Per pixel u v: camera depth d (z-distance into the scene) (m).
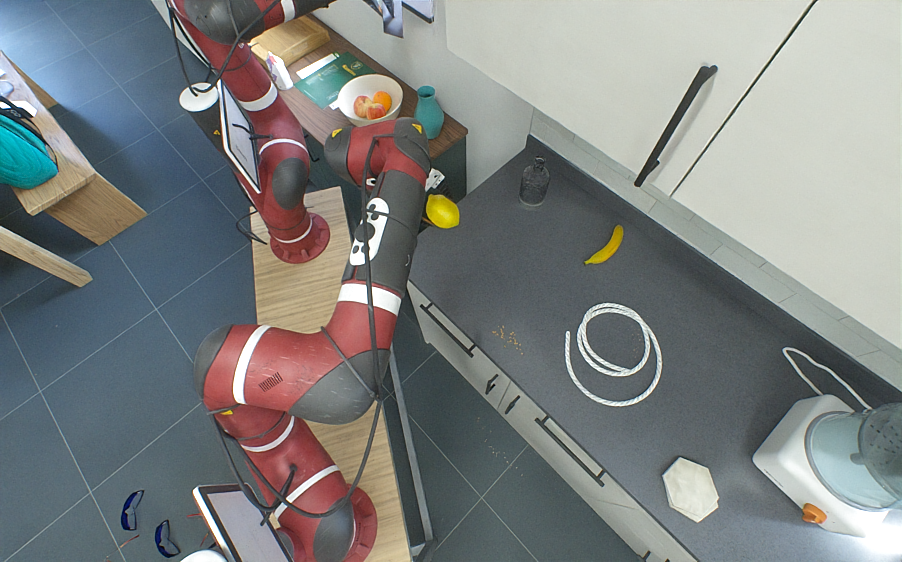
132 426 1.903
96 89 2.916
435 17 1.314
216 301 2.172
